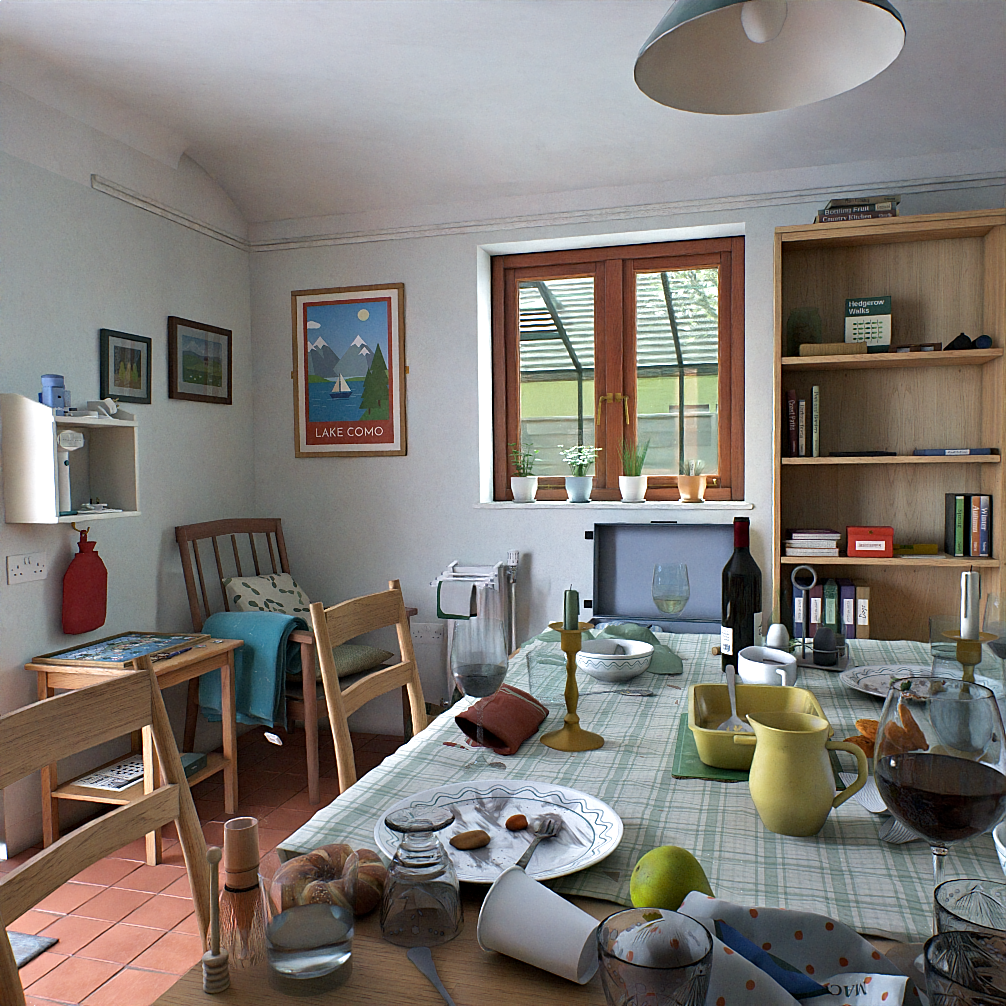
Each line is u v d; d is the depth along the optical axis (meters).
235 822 0.735
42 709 1.060
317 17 2.423
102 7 2.357
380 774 1.122
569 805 1.006
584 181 3.414
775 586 3.044
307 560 3.871
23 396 2.583
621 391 3.648
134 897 2.386
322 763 3.449
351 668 3.272
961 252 3.078
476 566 3.565
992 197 3.057
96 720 1.138
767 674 1.453
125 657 2.663
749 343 3.307
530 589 3.594
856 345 2.982
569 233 3.474
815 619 3.044
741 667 1.510
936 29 2.532
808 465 3.255
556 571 3.560
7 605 2.629
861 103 2.934
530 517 3.579
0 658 2.605
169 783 1.221
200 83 2.829
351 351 3.749
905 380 3.149
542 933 0.684
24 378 2.688
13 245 2.647
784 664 1.547
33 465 2.579
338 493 3.813
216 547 3.460
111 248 3.049
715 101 1.335
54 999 1.932
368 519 3.780
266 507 3.915
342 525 3.815
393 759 1.175
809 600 3.047
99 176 2.965
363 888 0.793
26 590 2.697
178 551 3.407
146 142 3.207
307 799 3.076
